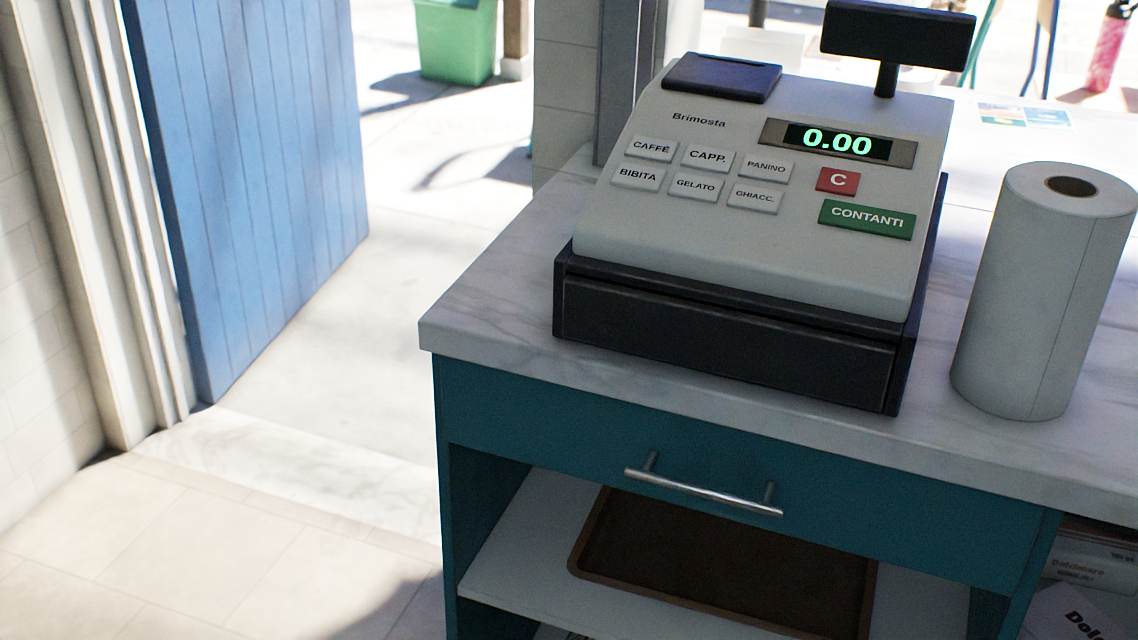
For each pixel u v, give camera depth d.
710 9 5.384
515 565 1.455
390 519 2.258
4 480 2.161
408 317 2.920
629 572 1.446
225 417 2.532
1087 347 1.010
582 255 1.084
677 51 1.534
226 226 2.480
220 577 2.109
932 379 1.090
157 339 2.377
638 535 1.505
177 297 2.976
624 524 1.523
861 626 1.352
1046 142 1.616
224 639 1.982
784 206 1.065
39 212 2.094
